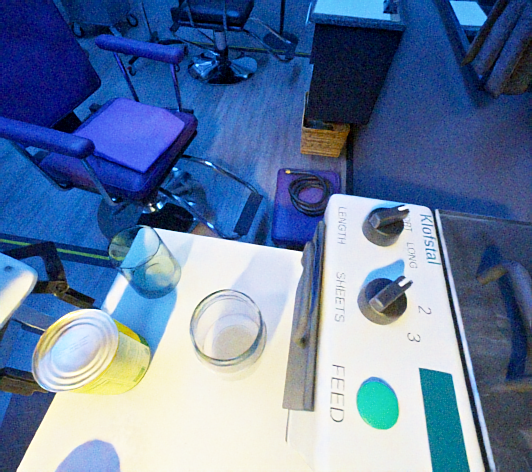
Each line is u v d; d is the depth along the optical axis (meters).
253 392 0.332
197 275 0.412
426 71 0.762
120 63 1.143
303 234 1.114
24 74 0.922
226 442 0.305
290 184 1.223
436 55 0.717
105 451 0.300
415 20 0.916
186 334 0.367
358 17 1.012
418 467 0.146
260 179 1.604
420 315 0.189
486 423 0.244
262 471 0.293
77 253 1.314
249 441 0.306
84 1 2.243
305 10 2.930
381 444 0.150
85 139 0.755
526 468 0.156
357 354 0.175
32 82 0.946
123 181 0.967
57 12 0.992
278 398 0.329
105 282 1.249
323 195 1.194
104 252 1.325
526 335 0.253
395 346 0.178
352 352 0.175
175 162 1.149
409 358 0.174
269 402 0.326
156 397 0.327
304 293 0.172
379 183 1.019
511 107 0.430
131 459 0.297
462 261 0.250
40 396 0.795
